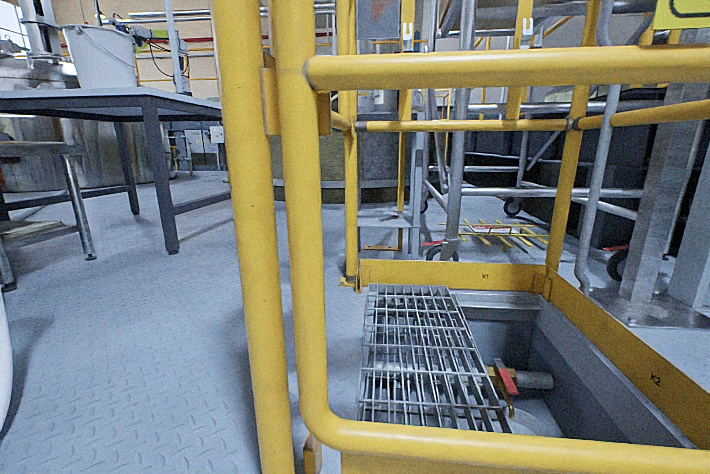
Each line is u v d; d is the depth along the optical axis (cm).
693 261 100.2
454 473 38.1
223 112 30.5
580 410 84.9
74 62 144.9
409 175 312.2
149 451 54.5
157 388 68.7
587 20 91.5
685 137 89.6
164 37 194.1
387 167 298.7
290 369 74.4
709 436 52.0
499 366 98.8
